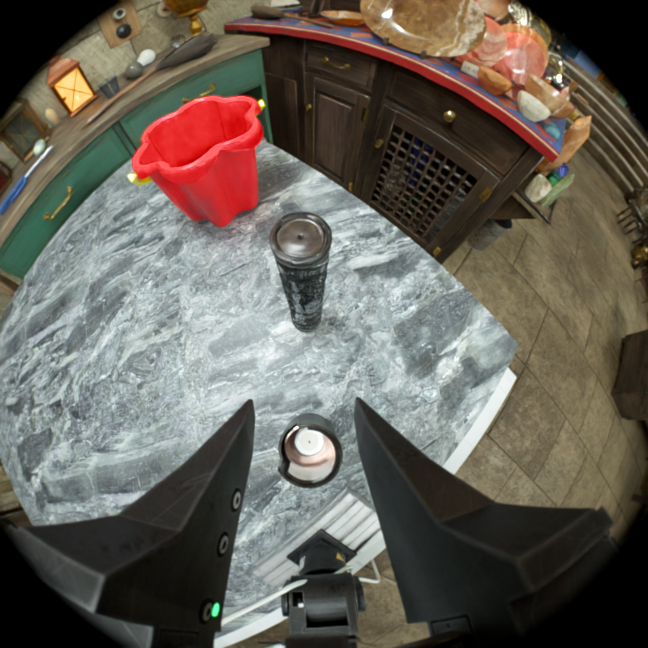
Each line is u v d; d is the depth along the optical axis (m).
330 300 0.372
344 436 0.325
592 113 1.581
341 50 0.509
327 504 0.294
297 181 0.428
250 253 0.387
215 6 0.432
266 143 0.457
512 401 1.035
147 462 0.300
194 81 0.462
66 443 0.291
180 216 0.405
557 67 1.082
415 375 0.348
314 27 0.457
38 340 0.334
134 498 0.281
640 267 1.405
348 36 0.430
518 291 1.188
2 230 0.275
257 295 0.370
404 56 0.405
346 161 0.981
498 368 0.354
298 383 0.341
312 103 0.791
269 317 0.363
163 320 0.356
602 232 1.431
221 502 0.053
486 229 1.031
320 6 0.486
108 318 0.353
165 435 0.314
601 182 1.723
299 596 0.169
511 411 1.022
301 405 0.334
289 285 0.199
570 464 0.931
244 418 0.076
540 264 1.249
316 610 0.129
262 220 0.404
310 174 0.434
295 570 0.245
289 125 0.986
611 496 0.823
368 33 0.453
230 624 0.223
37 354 0.326
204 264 0.381
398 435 0.068
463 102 0.445
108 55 0.348
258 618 0.233
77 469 0.281
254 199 0.383
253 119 0.253
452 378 0.348
